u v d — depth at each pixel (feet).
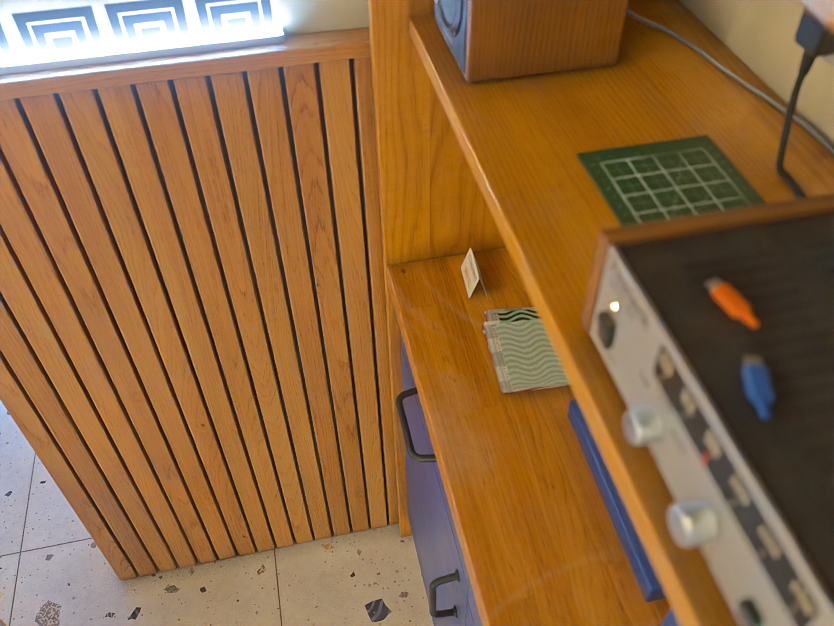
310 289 4.139
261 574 5.899
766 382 1.312
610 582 2.773
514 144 2.412
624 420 1.538
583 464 3.119
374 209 3.846
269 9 3.119
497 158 2.361
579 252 2.055
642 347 1.526
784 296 1.498
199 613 5.694
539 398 3.355
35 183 3.339
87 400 4.378
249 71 3.188
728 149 2.378
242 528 5.710
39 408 4.337
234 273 3.944
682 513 1.346
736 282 1.526
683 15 3.016
